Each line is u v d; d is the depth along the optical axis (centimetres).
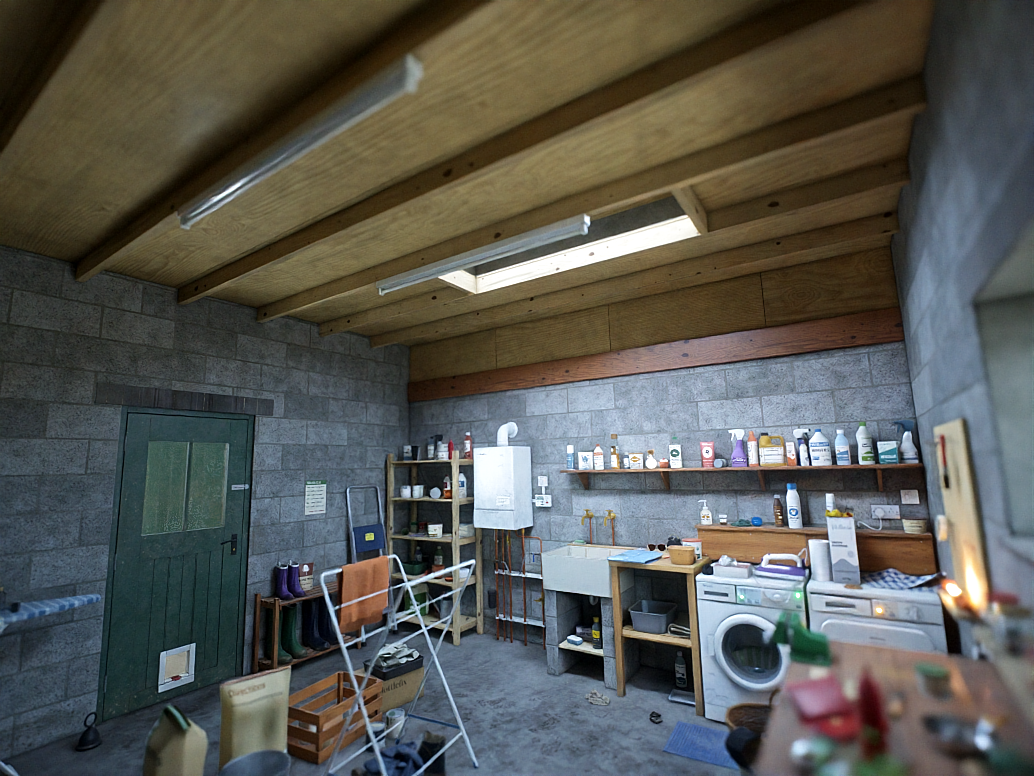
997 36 107.2
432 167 229.3
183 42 158.1
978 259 141.0
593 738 284.4
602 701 325.8
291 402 440.4
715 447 373.2
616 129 206.5
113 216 264.7
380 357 531.9
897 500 308.9
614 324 430.1
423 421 544.9
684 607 372.5
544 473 453.0
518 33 158.9
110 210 258.6
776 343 354.4
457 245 298.8
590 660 398.2
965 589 205.6
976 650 177.7
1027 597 134.4
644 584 391.1
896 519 308.0
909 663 164.4
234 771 225.8
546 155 223.0
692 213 254.3
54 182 231.8
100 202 250.6
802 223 293.2
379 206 247.9
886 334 318.7
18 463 289.3
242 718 245.4
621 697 333.6
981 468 168.1
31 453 294.6
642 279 359.8
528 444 465.9
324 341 475.6
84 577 309.0
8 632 278.0
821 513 330.8
